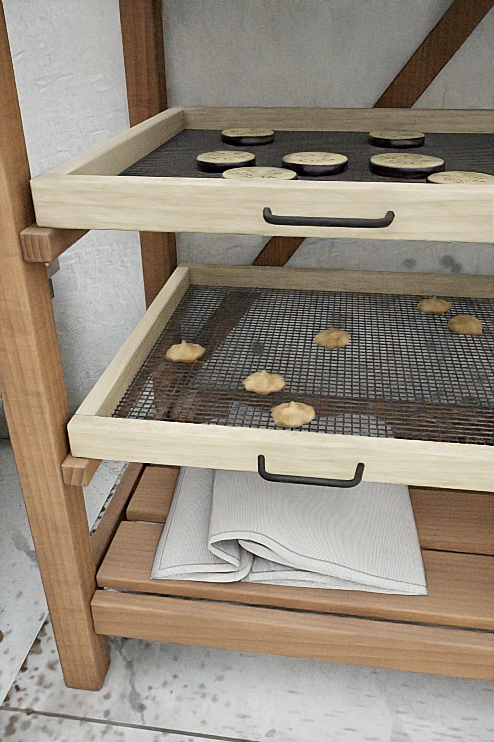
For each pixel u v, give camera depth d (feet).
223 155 1.913
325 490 2.344
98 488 3.247
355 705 2.216
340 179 1.767
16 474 3.352
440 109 2.442
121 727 2.154
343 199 1.366
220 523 2.067
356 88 2.539
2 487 3.260
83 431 1.767
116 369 2.040
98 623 2.132
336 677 2.310
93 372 3.366
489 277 2.724
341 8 2.417
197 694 2.256
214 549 2.047
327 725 2.154
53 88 2.705
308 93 2.573
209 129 2.574
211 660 2.375
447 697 2.239
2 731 2.145
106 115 2.727
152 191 1.417
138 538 2.277
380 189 1.348
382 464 1.676
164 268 2.854
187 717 2.182
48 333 1.669
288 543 2.071
